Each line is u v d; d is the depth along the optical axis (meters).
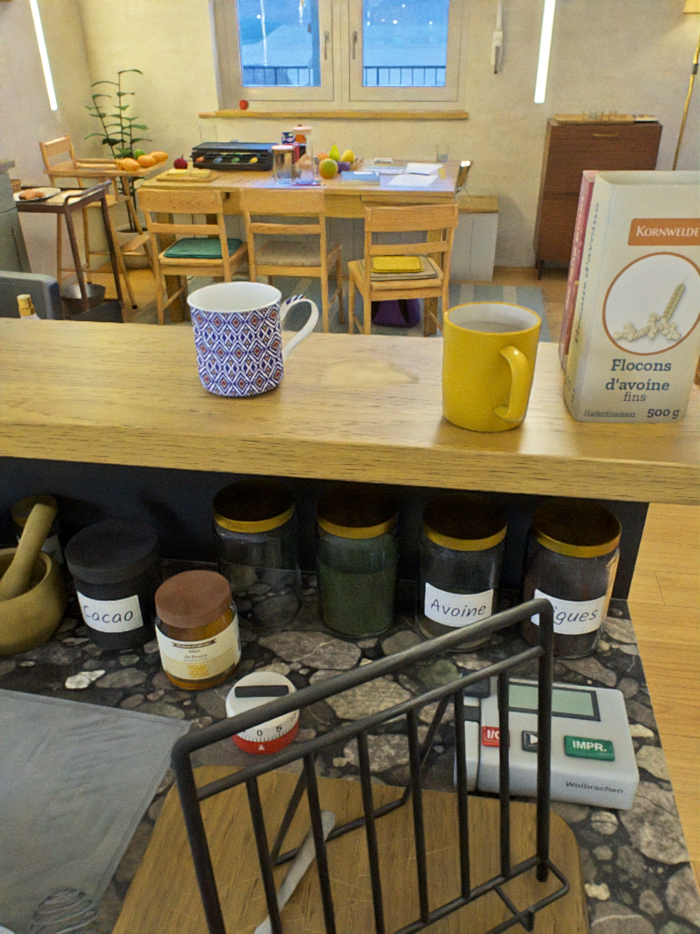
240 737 0.694
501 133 4.810
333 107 5.002
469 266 4.872
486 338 0.619
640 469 0.625
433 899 0.565
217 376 0.719
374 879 0.489
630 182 0.634
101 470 0.904
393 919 0.553
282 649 0.820
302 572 0.933
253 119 4.992
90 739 0.720
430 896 0.567
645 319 0.630
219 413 0.705
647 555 2.424
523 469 0.641
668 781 0.675
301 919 0.554
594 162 4.485
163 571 0.937
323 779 0.654
